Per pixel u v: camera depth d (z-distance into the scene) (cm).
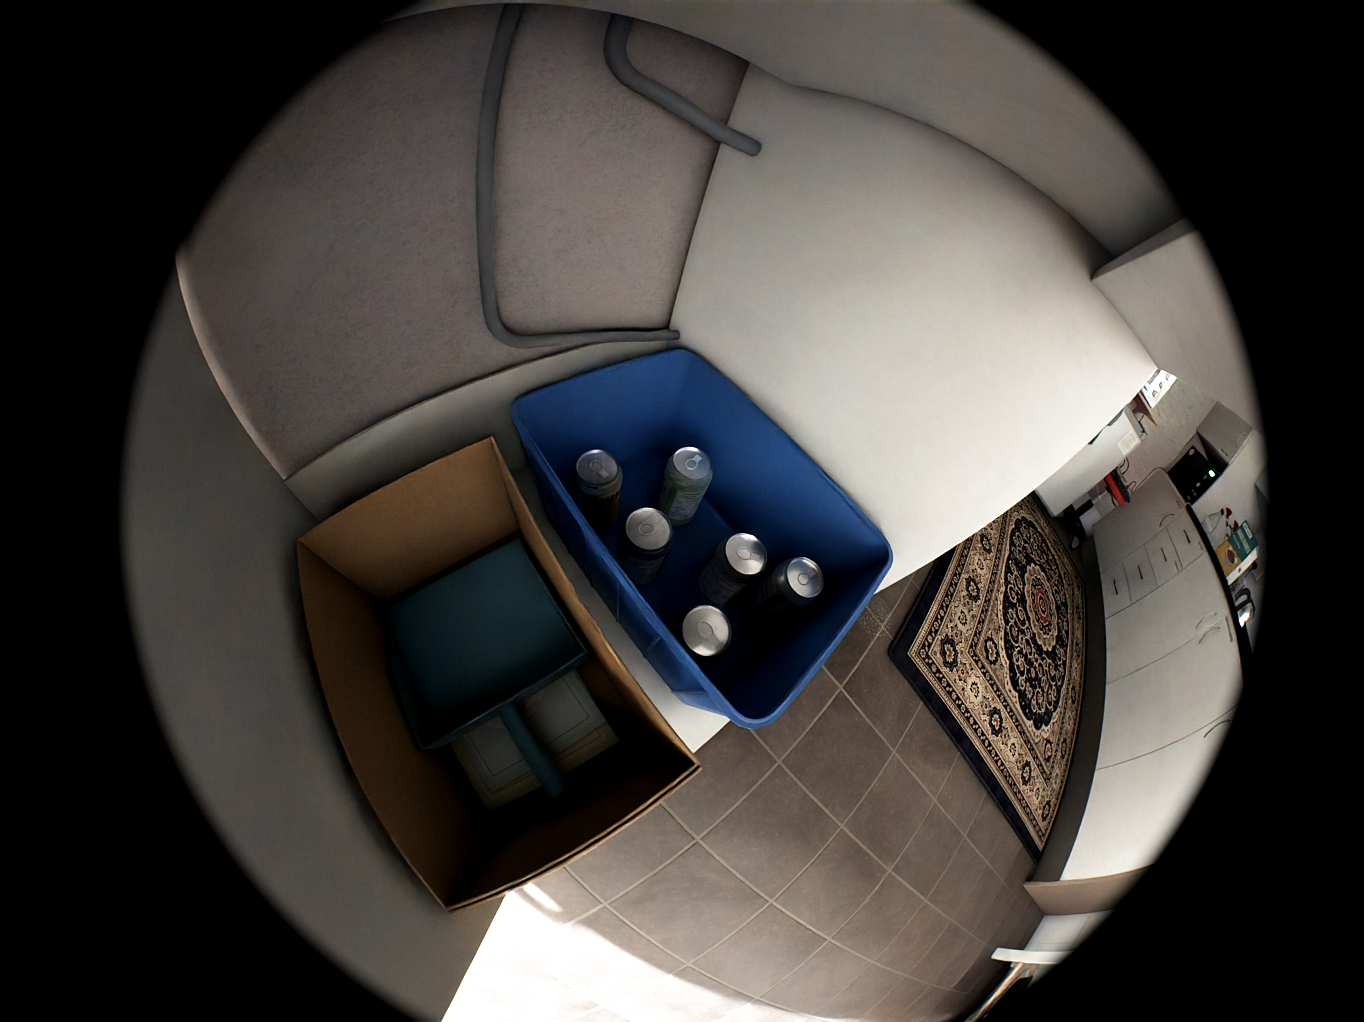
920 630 67.4
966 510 28.4
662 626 25.3
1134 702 37.5
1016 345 18.2
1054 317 14.2
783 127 20.9
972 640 69.8
